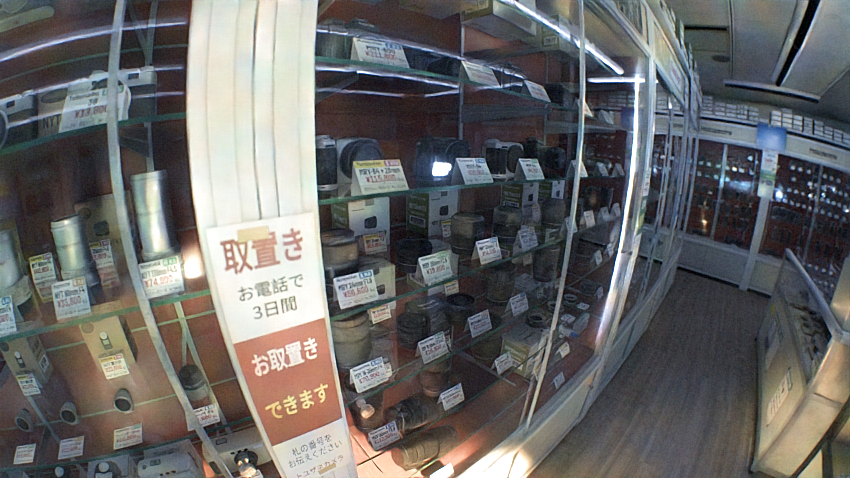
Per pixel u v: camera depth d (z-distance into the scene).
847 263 0.605
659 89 1.341
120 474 0.318
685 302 2.727
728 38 1.329
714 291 2.910
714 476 0.911
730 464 0.932
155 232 0.286
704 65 2.109
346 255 0.460
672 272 2.880
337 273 0.462
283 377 0.319
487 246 0.624
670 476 1.017
